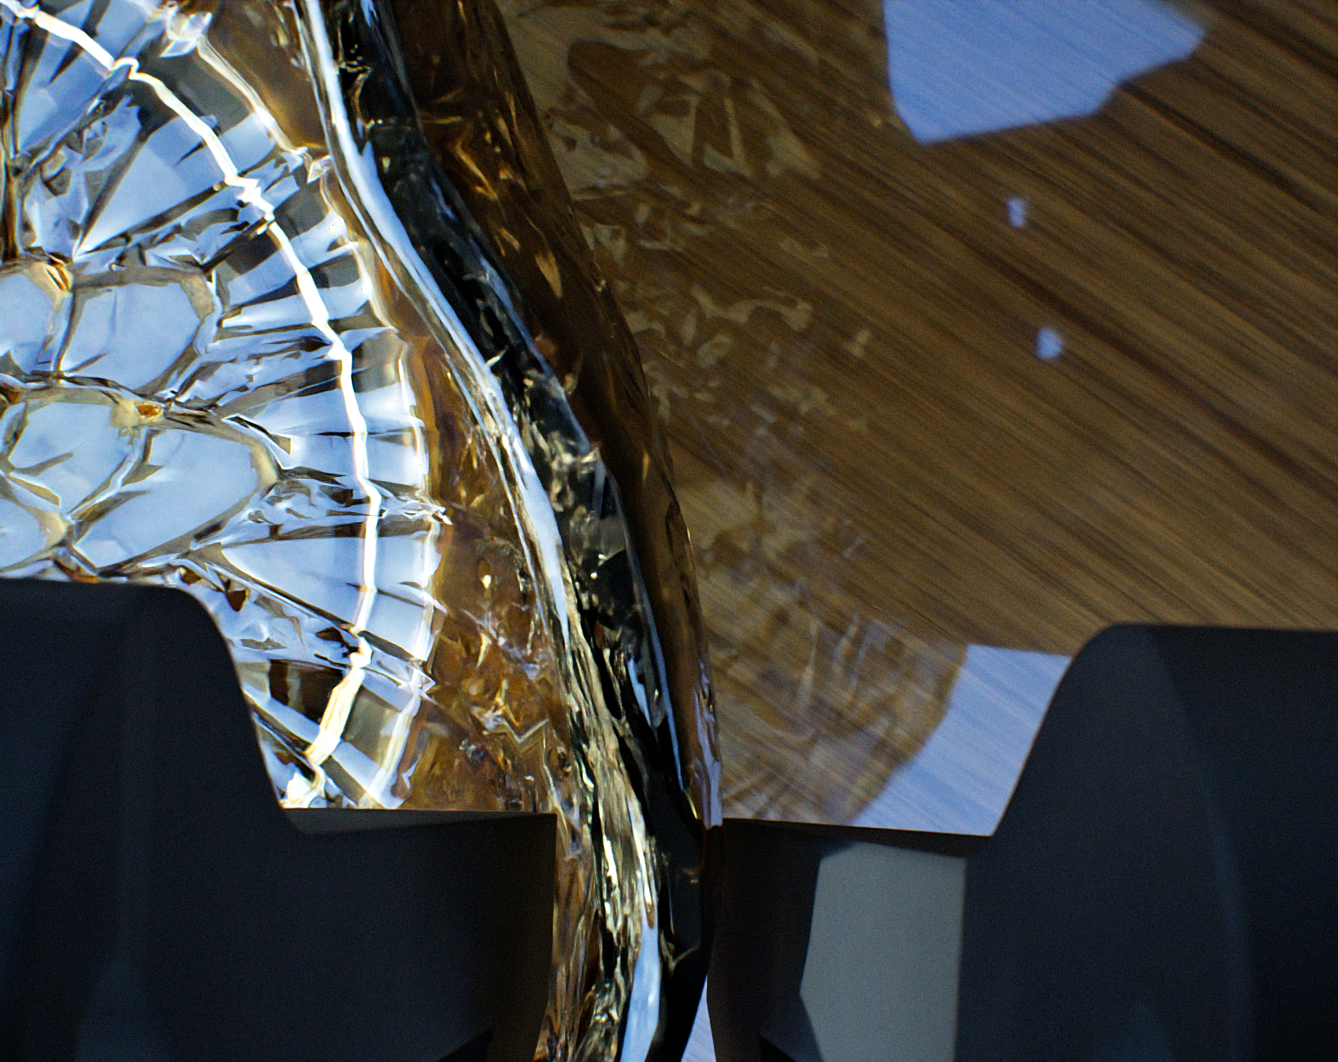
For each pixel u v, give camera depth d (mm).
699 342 158
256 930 62
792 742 161
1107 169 149
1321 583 150
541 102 157
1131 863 52
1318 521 150
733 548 160
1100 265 150
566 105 157
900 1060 74
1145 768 51
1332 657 51
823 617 159
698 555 160
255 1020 62
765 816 163
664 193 156
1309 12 144
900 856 75
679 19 154
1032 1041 59
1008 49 149
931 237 152
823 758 161
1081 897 55
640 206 157
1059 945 57
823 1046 87
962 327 153
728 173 155
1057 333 151
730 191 155
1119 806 53
